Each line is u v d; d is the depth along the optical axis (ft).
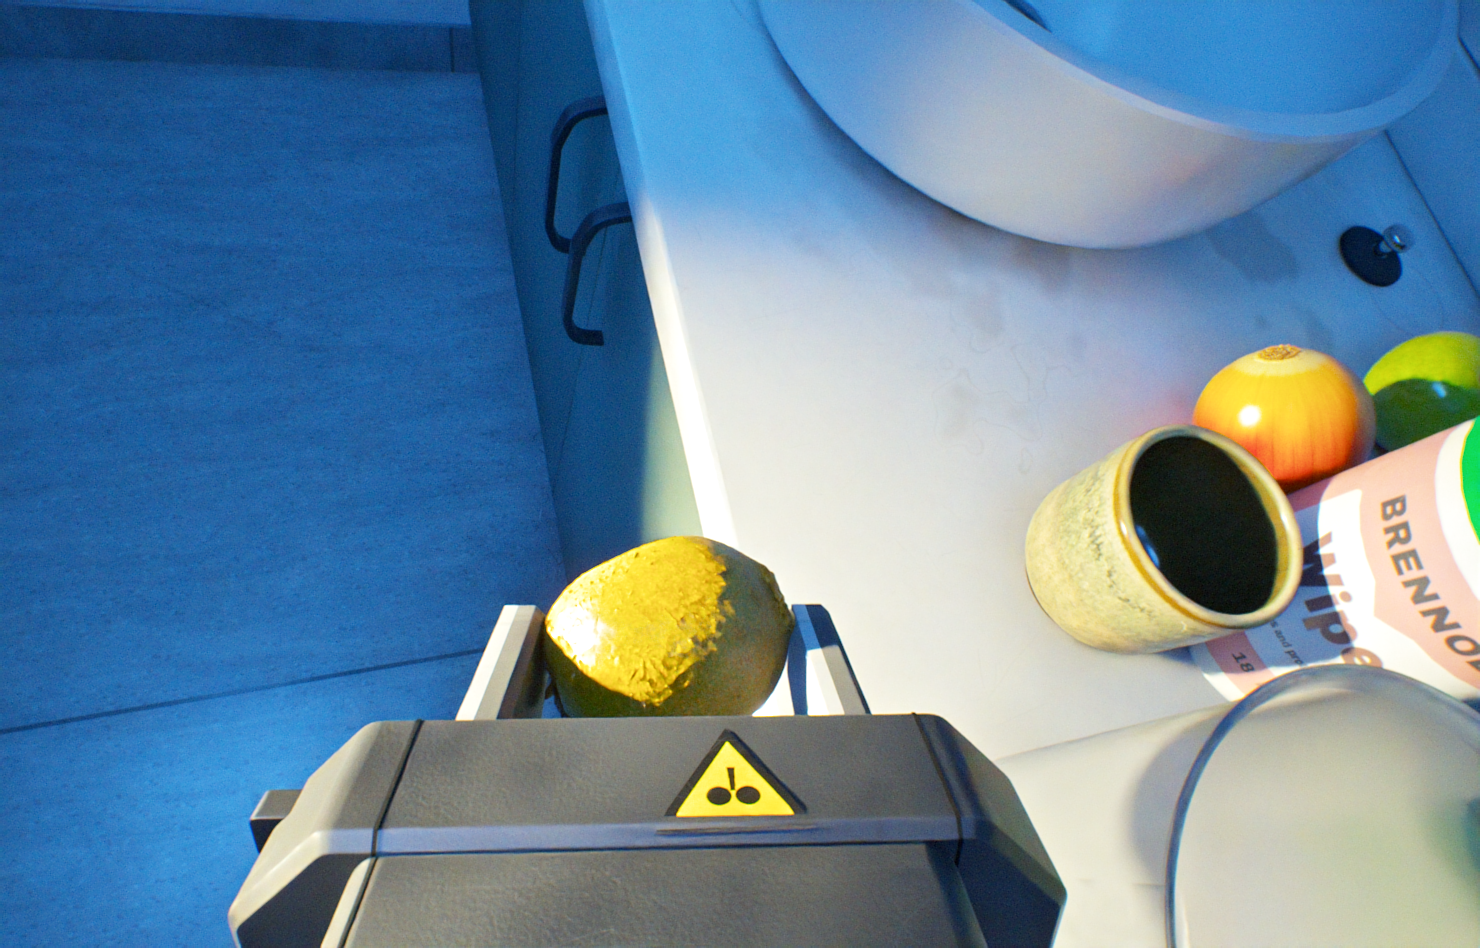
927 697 1.235
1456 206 1.944
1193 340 1.641
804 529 1.282
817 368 1.393
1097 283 1.630
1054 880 0.389
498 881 0.344
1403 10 1.499
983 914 0.389
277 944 0.376
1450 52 1.367
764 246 1.456
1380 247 1.832
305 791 0.420
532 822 0.362
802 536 1.277
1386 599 1.068
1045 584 1.244
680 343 1.359
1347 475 1.193
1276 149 1.199
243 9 4.436
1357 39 1.572
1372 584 1.080
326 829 0.357
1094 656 1.331
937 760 0.402
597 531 2.736
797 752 0.405
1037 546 1.258
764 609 0.578
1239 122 1.153
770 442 1.321
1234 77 1.777
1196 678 1.365
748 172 1.506
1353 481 1.161
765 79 1.599
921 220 1.572
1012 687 1.275
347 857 0.355
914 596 1.288
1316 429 1.296
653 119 1.494
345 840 0.355
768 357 1.376
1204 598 1.260
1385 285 1.841
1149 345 1.606
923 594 1.294
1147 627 1.132
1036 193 1.328
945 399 1.437
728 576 0.575
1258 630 1.245
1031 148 1.243
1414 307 1.854
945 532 1.343
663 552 0.588
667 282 1.391
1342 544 1.122
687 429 1.381
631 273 1.876
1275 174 1.278
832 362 1.405
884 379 1.420
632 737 0.413
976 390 1.461
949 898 0.341
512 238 4.007
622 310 2.005
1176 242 1.731
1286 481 1.343
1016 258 1.599
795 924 0.328
